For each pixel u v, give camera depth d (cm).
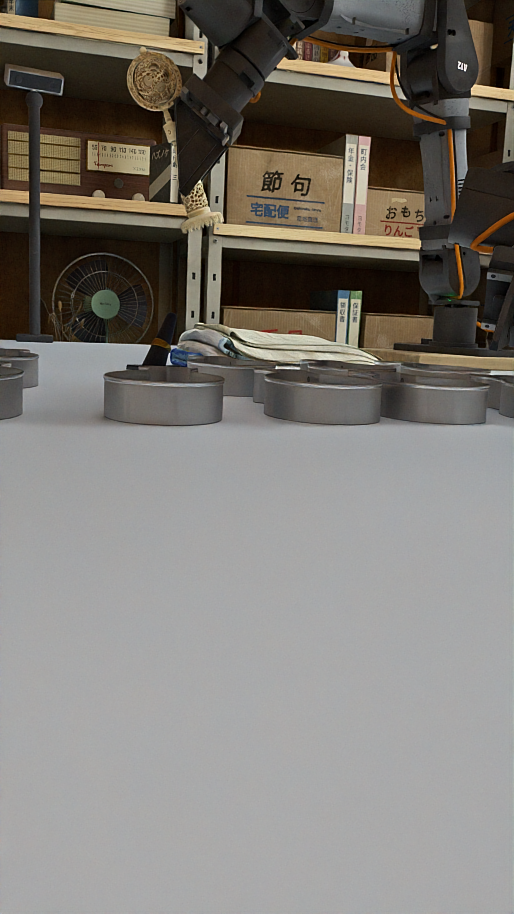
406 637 14.4
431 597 16.6
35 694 11.6
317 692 12.1
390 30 100.8
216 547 19.5
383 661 13.3
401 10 100.1
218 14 87.8
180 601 15.7
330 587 16.9
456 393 45.8
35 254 135.0
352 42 262.1
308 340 88.1
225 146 96.8
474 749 10.7
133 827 8.7
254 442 36.3
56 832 8.6
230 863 8.2
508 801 9.5
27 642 13.4
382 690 12.3
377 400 44.9
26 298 247.4
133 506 23.3
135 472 28.2
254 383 53.5
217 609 15.3
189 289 214.7
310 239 220.4
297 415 44.1
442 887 8.0
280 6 91.6
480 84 238.0
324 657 13.4
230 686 12.2
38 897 7.6
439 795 9.6
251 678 12.5
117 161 224.0
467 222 69.9
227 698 11.8
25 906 7.5
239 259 256.8
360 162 229.8
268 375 48.7
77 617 14.6
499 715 11.6
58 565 17.6
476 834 8.9
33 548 18.7
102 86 226.4
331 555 19.2
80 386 59.6
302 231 219.4
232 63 90.9
